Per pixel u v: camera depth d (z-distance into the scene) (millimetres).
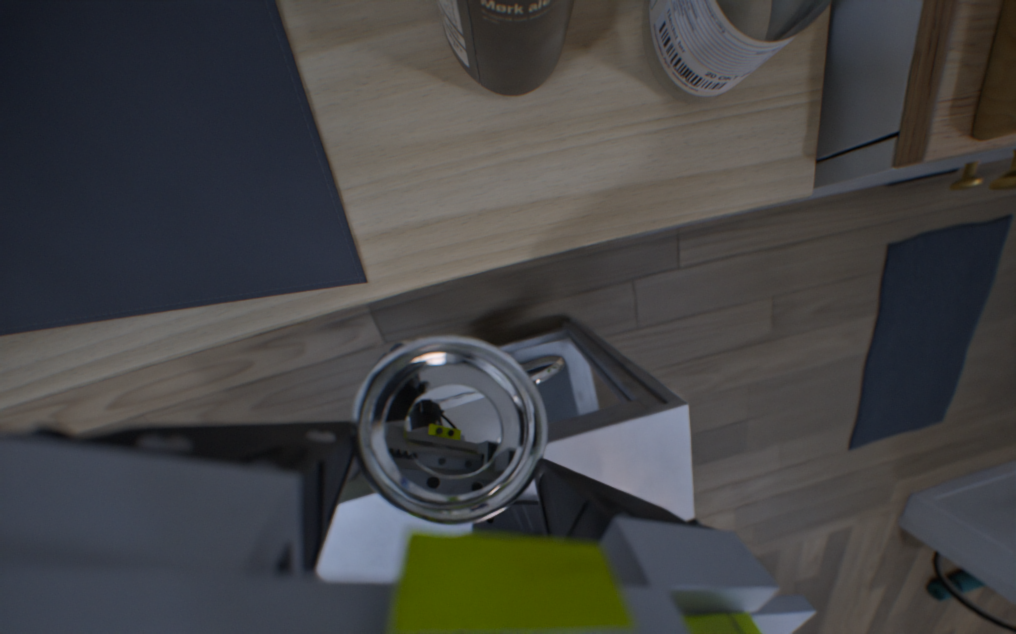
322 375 967
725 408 1252
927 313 1190
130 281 203
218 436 65
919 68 184
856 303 1133
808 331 1156
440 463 109
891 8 187
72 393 871
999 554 1361
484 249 232
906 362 1280
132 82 164
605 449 376
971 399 1443
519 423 116
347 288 229
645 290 1005
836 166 250
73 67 157
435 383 102
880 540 1841
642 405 391
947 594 2089
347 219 211
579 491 103
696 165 228
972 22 166
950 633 2681
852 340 1201
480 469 115
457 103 193
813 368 1231
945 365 1317
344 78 179
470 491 115
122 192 183
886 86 202
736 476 1424
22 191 175
